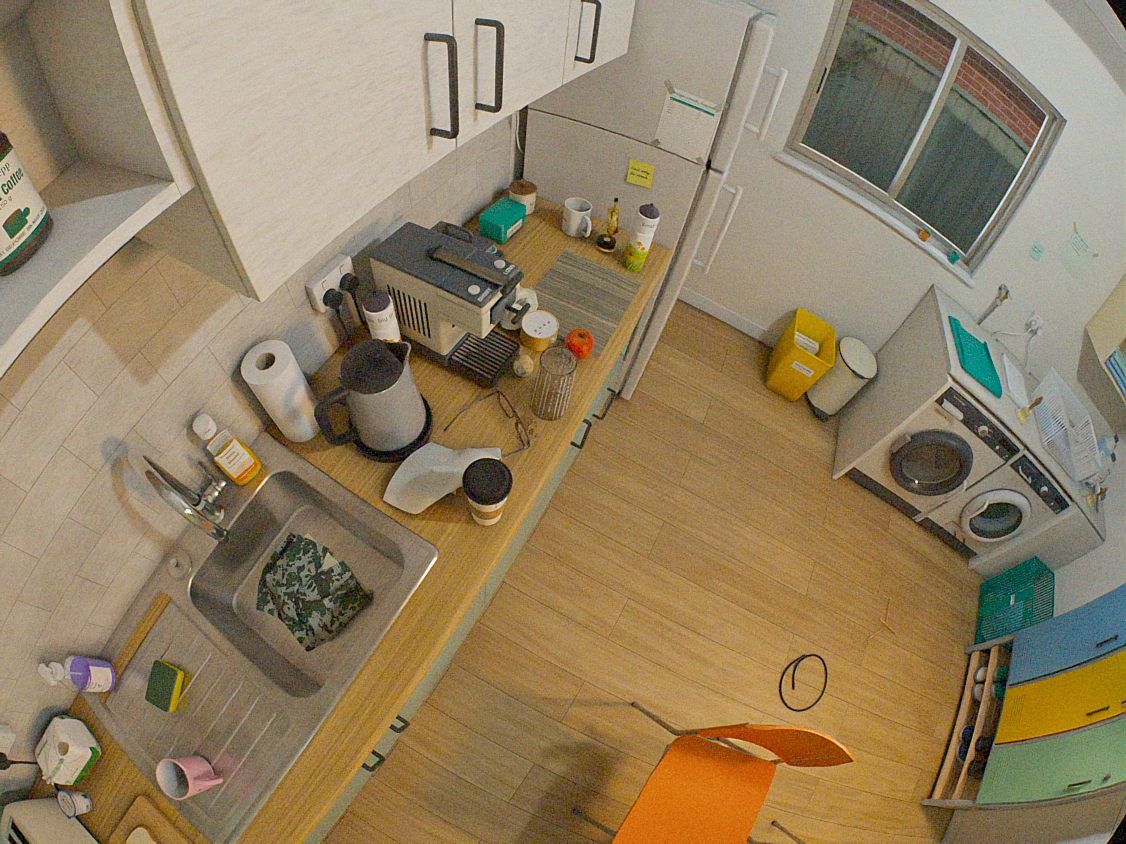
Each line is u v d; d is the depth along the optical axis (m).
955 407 1.210
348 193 0.444
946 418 1.276
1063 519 0.913
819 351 2.022
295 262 0.431
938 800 0.874
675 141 1.048
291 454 0.949
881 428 1.580
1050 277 0.848
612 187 1.283
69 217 0.275
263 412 0.954
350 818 1.212
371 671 0.741
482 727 1.418
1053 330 0.956
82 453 0.554
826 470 1.918
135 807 0.520
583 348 1.027
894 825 0.956
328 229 0.448
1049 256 0.803
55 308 0.234
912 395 1.393
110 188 0.291
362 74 0.359
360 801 1.252
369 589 0.978
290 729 0.675
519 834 1.203
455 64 0.407
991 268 1.105
